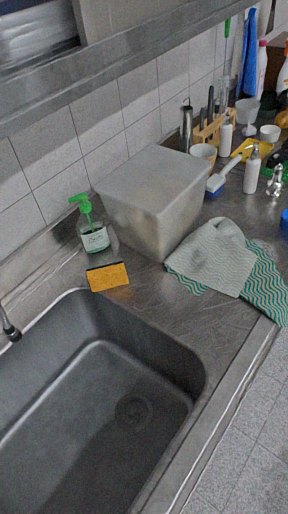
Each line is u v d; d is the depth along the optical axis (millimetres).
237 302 874
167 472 625
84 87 471
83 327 1085
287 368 1599
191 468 626
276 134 1357
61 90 449
